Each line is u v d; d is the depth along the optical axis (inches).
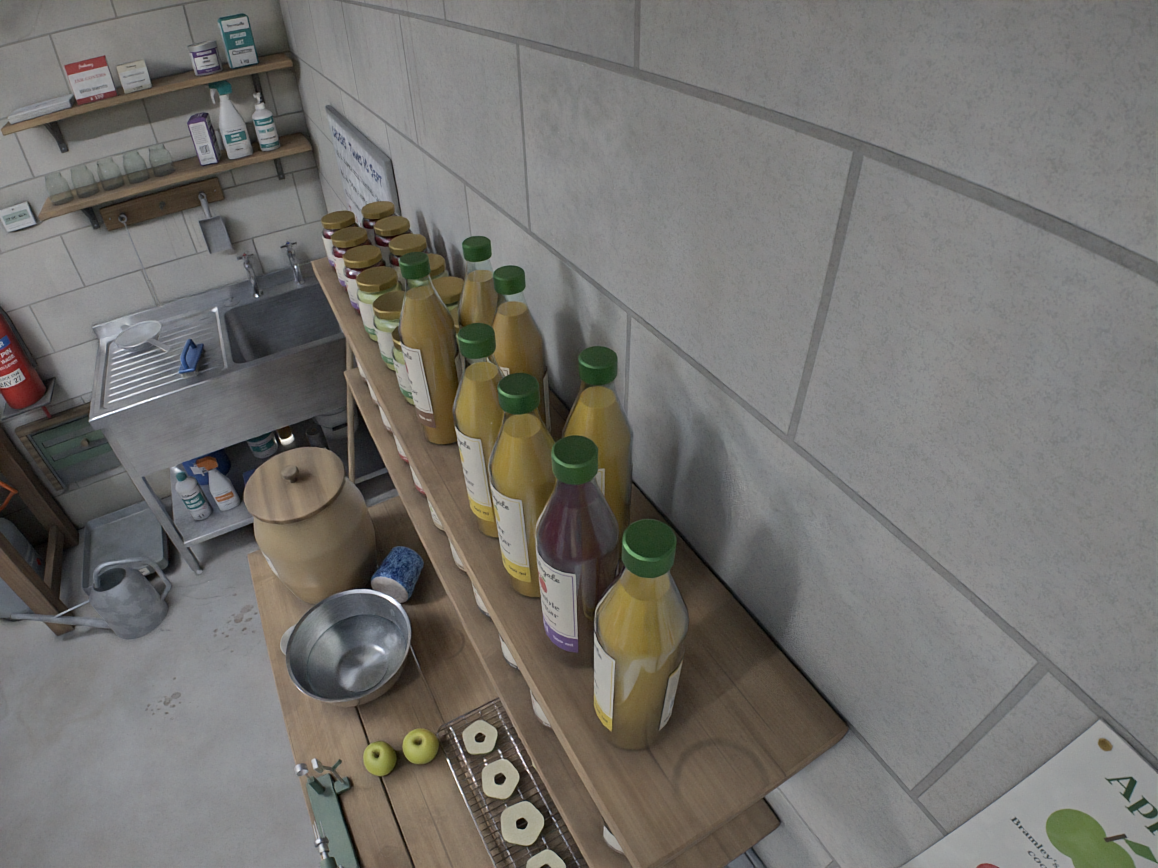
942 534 14.71
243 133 81.91
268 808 72.52
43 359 89.77
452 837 42.02
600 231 24.72
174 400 81.73
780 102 14.68
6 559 79.39
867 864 22.15
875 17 11.62
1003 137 10.34
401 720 48.83
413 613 56.57
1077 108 9.00
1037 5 8.88
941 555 14.93
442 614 56.45
